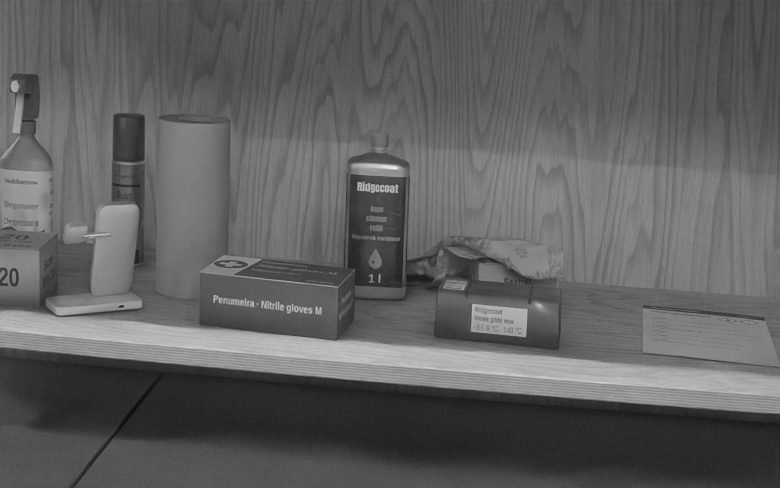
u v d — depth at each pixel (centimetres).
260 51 252.4
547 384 188.6
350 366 190.5
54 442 221.8
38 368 258.6
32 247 205.8
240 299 201.4
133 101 255.4
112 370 260.7
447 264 231.0
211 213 216.6
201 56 253.4
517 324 202.2
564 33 247.6
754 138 247.3
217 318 202.4
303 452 225.5
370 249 222.6
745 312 230.6
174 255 216.6
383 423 241.8
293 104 253.1
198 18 252.5
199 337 196.7
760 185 248.2
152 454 220.0
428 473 219.9
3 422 229.0
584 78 248.4
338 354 192.9
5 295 205.7
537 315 201.7
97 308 204.8
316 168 254.3
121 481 208.1
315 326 199.8
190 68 253.8
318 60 251.8
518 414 250.8
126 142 232.2
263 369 191.5
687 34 245.9
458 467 223.3
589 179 250.6
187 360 192.2
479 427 242.7
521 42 248.5
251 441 228.9
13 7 255.0
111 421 233.4
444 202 253.2
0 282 205.5
